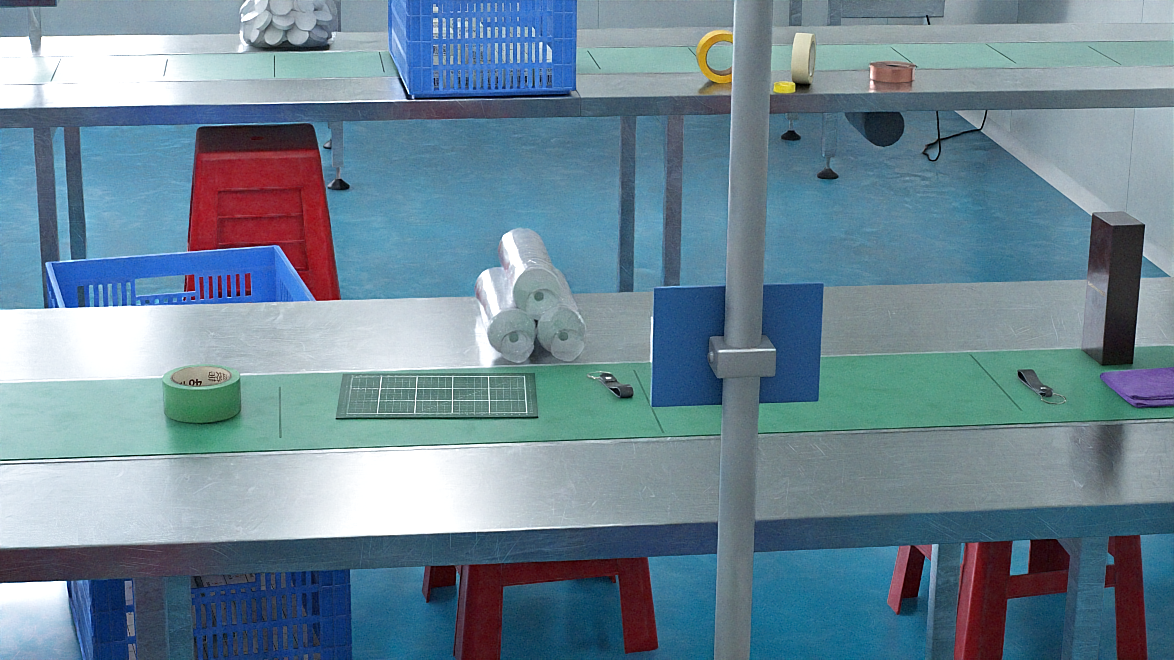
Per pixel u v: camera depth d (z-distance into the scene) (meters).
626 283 5.947
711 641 4.197
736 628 1.584
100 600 3.724
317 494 2.810
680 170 5.162
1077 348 3.384
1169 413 3.115
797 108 5.101
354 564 2.703
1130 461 2.946
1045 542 4.422
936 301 3.605
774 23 8.970
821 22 8.993
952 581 3.624
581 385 3.200
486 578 4.047
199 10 8.663
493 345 3.324
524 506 2.781
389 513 2.755
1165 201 6.612
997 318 3.524
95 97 4.979
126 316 3.486
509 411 3.088
